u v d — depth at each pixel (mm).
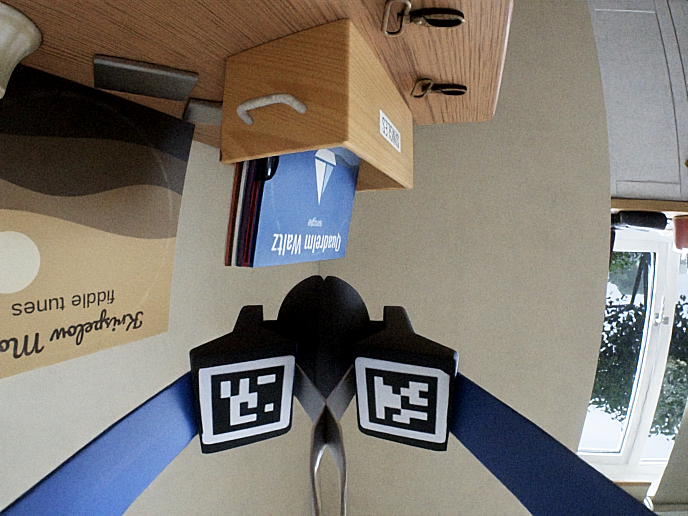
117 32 187
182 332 485
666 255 1080
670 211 663
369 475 943
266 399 58
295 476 845
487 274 784
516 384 766
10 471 224
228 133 246
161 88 274
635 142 706
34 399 264
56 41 178
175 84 270
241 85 239
